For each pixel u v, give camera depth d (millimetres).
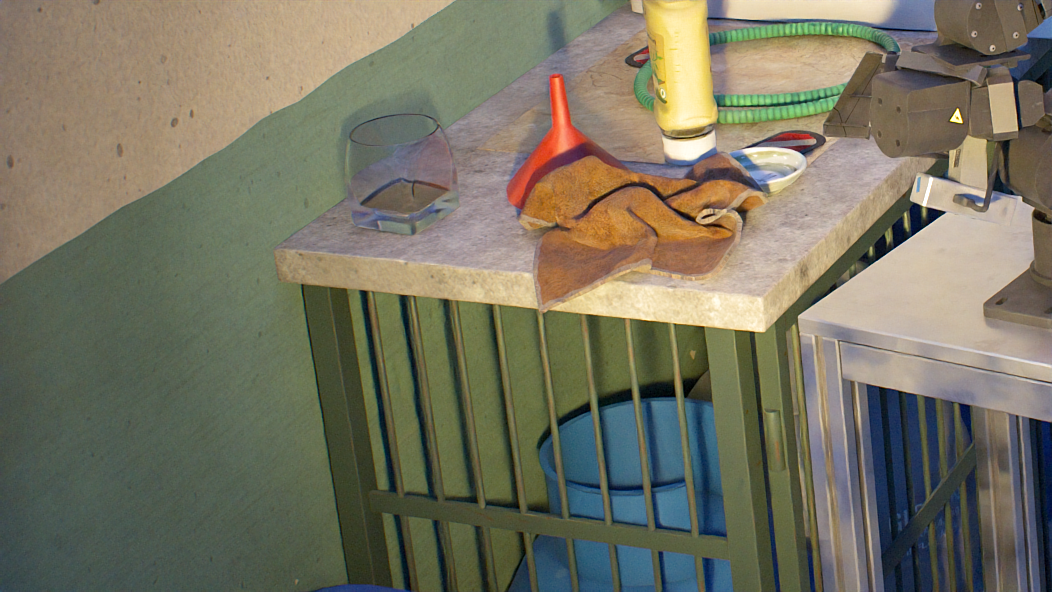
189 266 2629
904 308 2552
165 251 2595
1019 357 2442
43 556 2474
